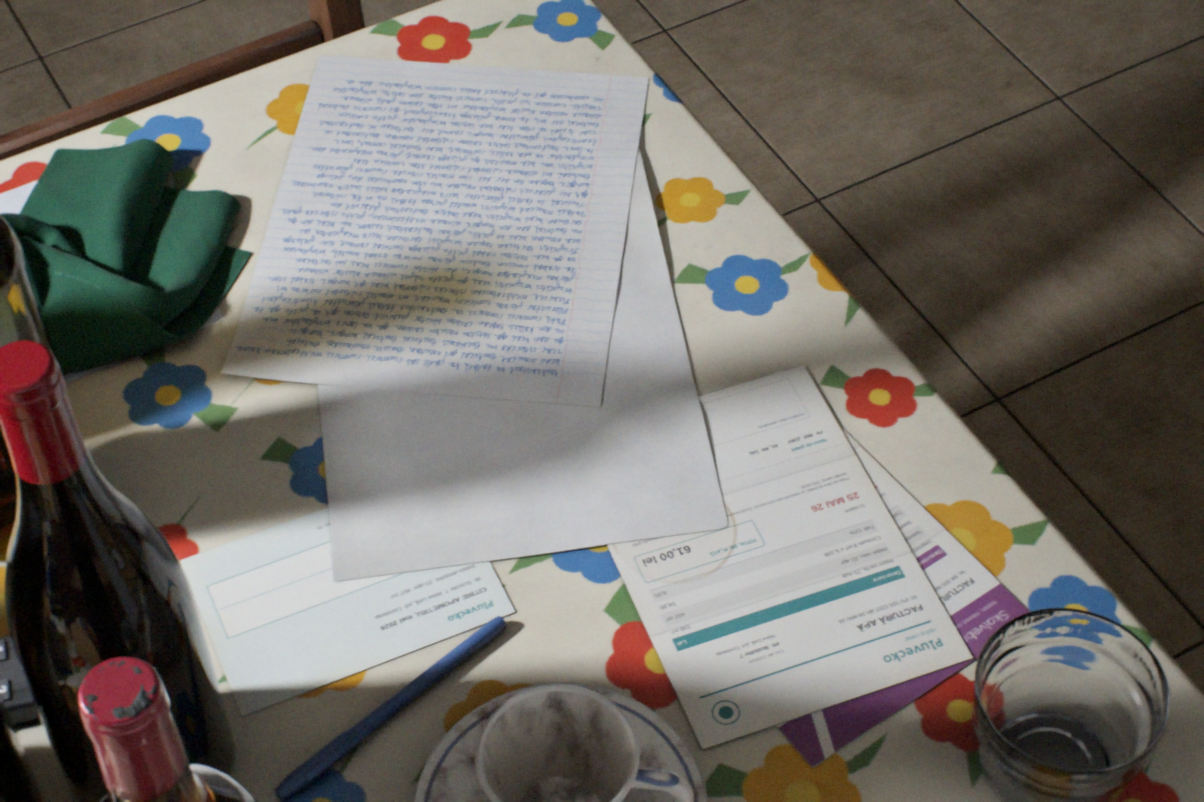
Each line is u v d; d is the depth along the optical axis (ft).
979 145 7.933
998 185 7.794
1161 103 8.073
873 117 8.040
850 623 3.571
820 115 8.050
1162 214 7.687
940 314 7.381
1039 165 7.860
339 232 4.185
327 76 4.489
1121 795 3.361
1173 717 3.453
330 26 4.793
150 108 4.438
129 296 3.951
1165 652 3.541
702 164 4.308
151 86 4.688
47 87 8.203
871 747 3.423
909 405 3.888
